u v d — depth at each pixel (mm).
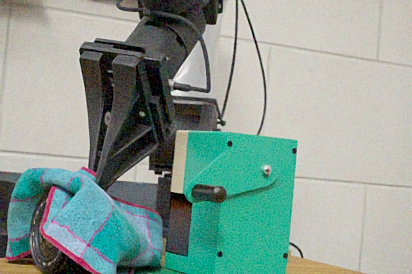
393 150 1490
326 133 1433
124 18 1283
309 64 1418
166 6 809
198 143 794
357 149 1459
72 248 675
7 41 1210
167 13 806
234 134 762
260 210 779
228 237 761
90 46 777
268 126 1387
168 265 816
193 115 1045
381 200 1480
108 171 780
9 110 1212
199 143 792
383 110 1481
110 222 694
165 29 823
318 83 1426
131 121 798
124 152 798
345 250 1450
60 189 726
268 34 1386
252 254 775
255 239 777
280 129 1396
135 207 837
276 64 1392
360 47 1460
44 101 1233
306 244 1418
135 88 775
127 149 802
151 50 802
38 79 1229
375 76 1474
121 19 1281
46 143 1234
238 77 1363
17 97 1217
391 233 1490
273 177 779
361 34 1461
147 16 824
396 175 1493
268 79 1386
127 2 1285
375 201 1475
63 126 1245
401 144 1497
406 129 1502
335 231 1441
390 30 1486
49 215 705
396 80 1492
